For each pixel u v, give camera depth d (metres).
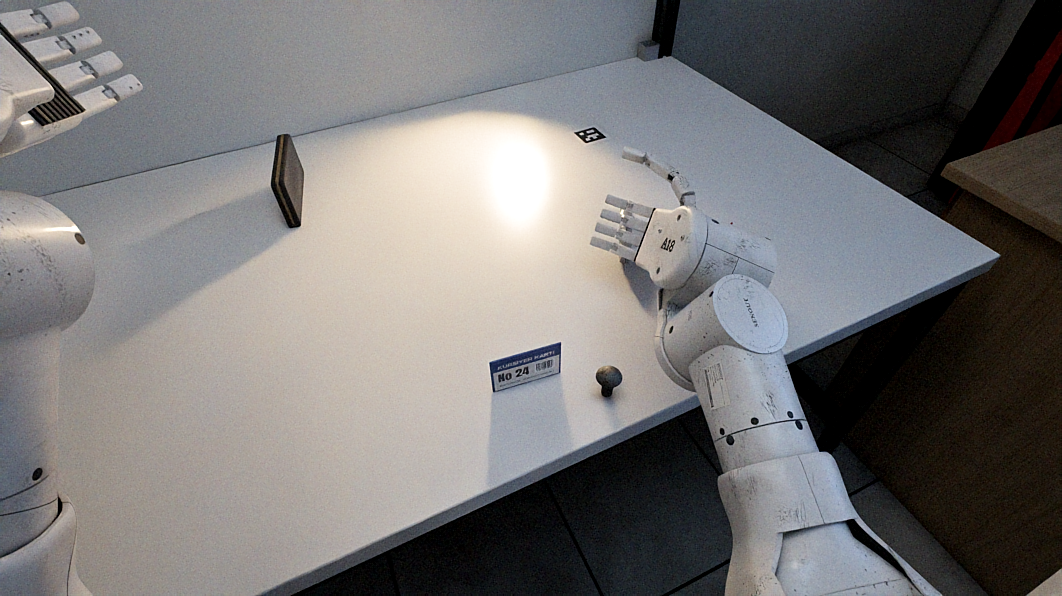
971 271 0.804
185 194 0.982
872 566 0.377
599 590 1.158
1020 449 0.975
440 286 0.799
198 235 0.898
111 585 0.523
